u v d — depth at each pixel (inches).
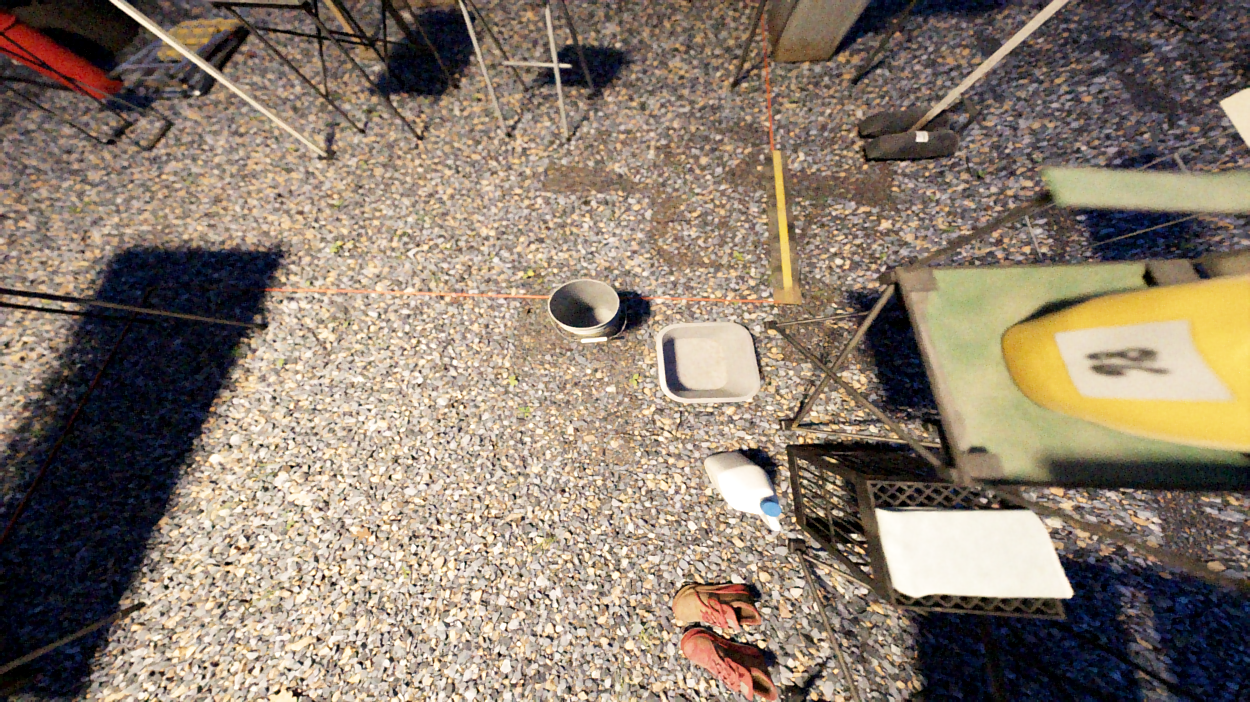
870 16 49.71
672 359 35.00
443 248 42.43
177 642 30.82
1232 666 24.45
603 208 42.58
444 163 47.37
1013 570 18.01
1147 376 12.45
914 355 33.45
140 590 32.44
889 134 40.85
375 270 42.37
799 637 26.90
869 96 44.80
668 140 44.94
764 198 40.73
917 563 18.43
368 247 43.83
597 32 53.79
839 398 32.64
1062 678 16.99
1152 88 41.28
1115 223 36.06
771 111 45.53
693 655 25.53
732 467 26.62
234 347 39.81
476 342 37.57
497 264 41.09
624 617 28.55
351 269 42.82
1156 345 12.22
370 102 53.20
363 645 29.40
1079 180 11.14
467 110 50.30
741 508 24.06
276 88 56.68
